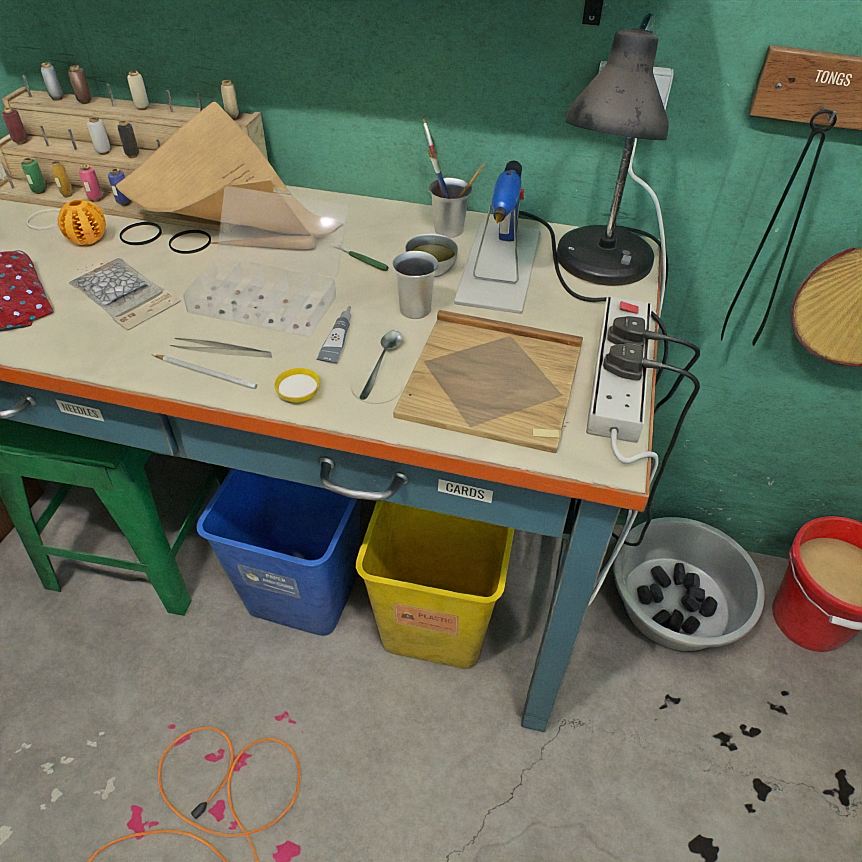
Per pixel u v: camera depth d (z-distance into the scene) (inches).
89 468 48.37
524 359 36.59
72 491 68.59
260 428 34.45
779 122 39.46
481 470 32.59
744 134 40.39
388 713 54.21
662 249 43.62
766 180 41.87
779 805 49.88
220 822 48.58
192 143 44.34
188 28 44.01
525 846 47.92
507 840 48.17
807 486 57.88
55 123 48.13
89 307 39.88
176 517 66.70
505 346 37.30
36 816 48.44
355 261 43.50
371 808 49.46
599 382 34.22
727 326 49.43
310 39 42.71
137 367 36.40
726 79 38.63
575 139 43.05
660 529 62.28
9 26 46.73
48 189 48.43
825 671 57.03
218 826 48.40
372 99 44.41
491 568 58.44
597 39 38.87
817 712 54.65
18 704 53.93
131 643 57.74
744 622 55.64
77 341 37.78
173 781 50.38
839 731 53.61
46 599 60.34
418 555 59.73
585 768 51.59
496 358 36.61
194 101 47.44
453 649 54.23
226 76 45.65
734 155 41.34
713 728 53.74
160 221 46.28
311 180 49.53
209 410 34.47
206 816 48.82
